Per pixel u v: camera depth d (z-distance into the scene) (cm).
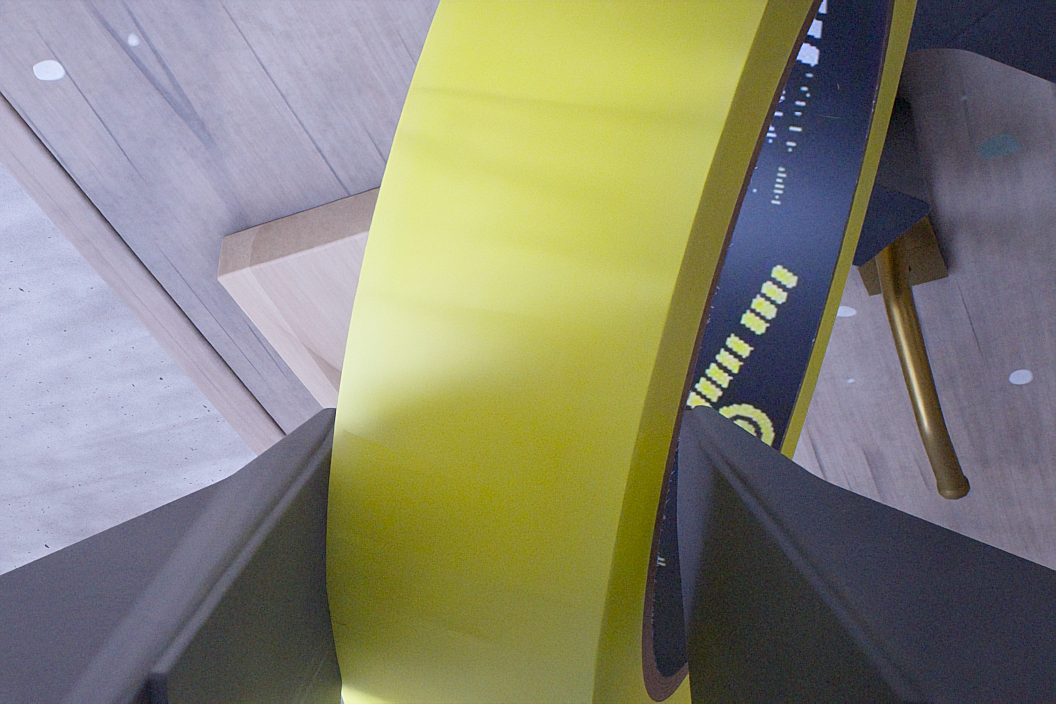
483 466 12.0
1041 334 50.7
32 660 8.7
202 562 10.3
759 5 11.2
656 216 11.2
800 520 10.6
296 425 59.4
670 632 17.7
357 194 48.5
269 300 50.4
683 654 17.2
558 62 11.7
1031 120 43.6
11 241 190.2
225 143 47.4
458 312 11.9
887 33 17.4
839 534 10.3
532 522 12.0
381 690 14.0
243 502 11.7
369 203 47.9
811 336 19.4
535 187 11.6
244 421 59.7
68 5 43.7
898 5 17.4
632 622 13.3
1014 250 47.8
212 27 43.7
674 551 18.9
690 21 11.4
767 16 11.3
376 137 46.5
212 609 9.5
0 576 10.2
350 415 12.5
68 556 10.6
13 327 204.5
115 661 8.6
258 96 45.7
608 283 11.3
